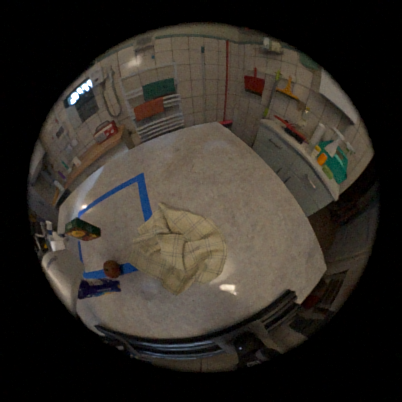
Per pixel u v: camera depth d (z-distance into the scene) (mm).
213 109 1066
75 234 191
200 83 713
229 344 85
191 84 696
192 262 262
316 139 435
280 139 550
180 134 537
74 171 476
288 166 595
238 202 342
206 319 175
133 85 454
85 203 353
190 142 494
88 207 342
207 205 340
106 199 360
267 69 362
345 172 267
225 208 334
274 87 462
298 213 313
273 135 584
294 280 204
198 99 884
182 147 477
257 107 837
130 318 144
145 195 362
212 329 152
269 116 789
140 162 446
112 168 447
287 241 272
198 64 491
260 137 701
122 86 373
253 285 222
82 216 319
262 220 311
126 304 175
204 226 309
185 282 219
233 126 1376
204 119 1086
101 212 331
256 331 106
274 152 655
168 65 417
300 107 431
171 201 349
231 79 732
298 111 477
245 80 632
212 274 245
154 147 493
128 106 572
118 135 594
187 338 125
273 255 258
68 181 436
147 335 110
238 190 363
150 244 269
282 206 330
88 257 234
